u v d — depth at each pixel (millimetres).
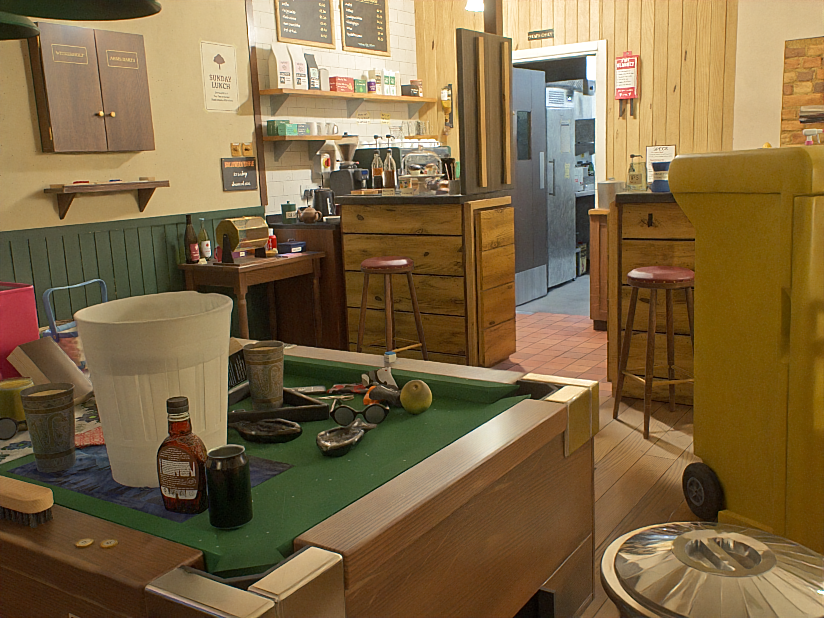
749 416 2696
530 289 7335
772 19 5328
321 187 6022
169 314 1594
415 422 1717
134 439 1403
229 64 5201
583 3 6077
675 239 4139
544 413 1614
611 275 4331
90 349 1390
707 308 2858
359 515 1188
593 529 1875
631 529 2906
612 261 4314
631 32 5923
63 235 4323
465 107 4600
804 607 1476
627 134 6064
